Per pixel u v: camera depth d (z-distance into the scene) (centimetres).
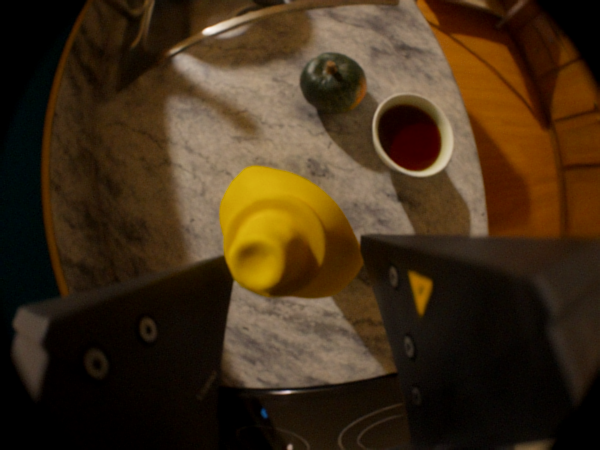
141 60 22.7
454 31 89.3
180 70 23.1
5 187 8.4
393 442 29.5
